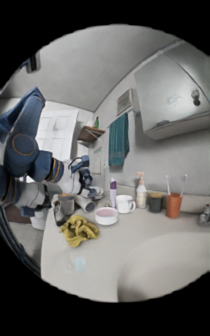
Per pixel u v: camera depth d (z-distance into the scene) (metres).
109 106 1.040
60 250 0.095
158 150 0.451
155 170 0.460
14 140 0.056
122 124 0.600
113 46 0.309
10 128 0.173
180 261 0.103
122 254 0.120
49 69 0.381
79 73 0.638
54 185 0.872
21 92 0.428
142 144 0.550
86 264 0.079
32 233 0.501
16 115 0.141
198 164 0.270
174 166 0.369
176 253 0.133
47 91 0.743
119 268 0.080
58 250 0.092
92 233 0.175
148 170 0.499
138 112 0.575
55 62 0.324
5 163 0.051
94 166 1.226
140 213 0.343
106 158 0.946
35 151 0.097
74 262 0.076
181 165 0.339
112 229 0.226
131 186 0.604
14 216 0.538
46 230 0.142
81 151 1.438
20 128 0.072
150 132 0.367
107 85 0.943
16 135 0.061
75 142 1.369
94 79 0.799
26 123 0.086
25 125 0.084
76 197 0.385
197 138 0.272
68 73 0.581
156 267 0.114
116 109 0.839
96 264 0.084
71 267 0.060
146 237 0.177
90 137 1.190
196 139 0.277
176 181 0.353
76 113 1.047
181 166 0.339
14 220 0.461
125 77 0.781
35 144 0.100
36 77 0.379
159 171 0.438
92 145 1.418
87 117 1.532
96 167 1.157
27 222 0.643
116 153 0.634
